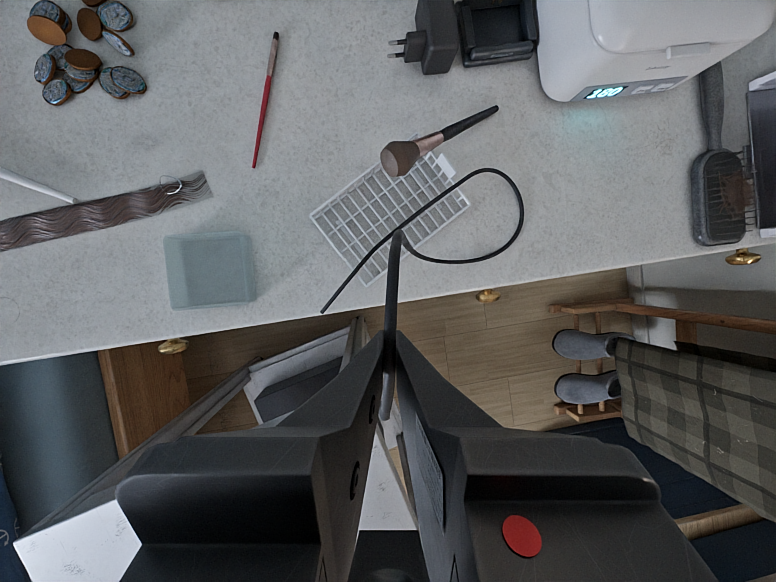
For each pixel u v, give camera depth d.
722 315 0.775
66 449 0.563
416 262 0.360
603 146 0.373
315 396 0.080
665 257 0.387
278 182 0.343
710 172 0.370
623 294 1.201
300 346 0.967
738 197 0.369
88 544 0.356
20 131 0.318
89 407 0.605
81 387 0.595
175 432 0.582
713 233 0.374
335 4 0.339
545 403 1.193
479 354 1.162
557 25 0.313
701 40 0.278
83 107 0.322
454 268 0.364
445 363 1.152
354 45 0.343
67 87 0.313
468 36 0.332
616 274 1.195
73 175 0.324
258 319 0.347
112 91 0.316
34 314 0.327
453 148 0.358
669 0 0.260
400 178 0.350
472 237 0.364
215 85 0.333
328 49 0.341
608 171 0.375
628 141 0.376
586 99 0.354
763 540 0.707
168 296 0.338
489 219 0.365
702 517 0.754
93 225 0.326
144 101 0.327
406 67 0.349
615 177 0.376
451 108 0.355
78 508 0.376
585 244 0.377
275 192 0.343
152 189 0.330
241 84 0.335
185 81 0.330
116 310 0.334
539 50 0.345
